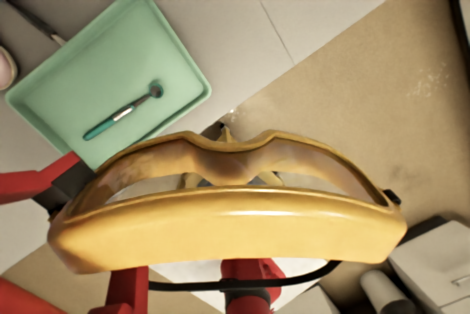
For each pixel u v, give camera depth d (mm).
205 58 360
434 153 1450
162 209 71
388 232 81
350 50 1206
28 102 369
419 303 1641
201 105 386
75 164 90
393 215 86
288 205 72
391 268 1778
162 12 335
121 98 374
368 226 78
